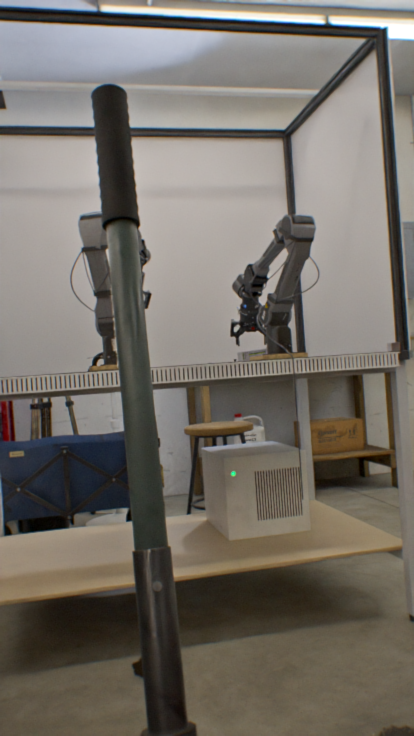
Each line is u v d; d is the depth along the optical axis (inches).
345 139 94.35
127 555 86.66
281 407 183.00
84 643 81.74
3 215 104.97
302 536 90.14
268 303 79.04
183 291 111.21
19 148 105.68
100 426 172.83
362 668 70.04
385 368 80.89
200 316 111.79
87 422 172.16
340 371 79.58
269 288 114.58
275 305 78.69
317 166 104.56
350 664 71.15
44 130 105.48
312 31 79.08
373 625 81.15
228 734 59.15
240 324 88.26
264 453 92.34
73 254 107.29
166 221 110.76
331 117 98.37
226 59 162.10
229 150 113.38
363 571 102.14
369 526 93.05
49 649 80.65
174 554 85.59
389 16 144.34
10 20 72.11
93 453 115.95
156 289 110.20
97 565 82.98
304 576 101.69
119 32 145.92
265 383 182.16
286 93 99.44
